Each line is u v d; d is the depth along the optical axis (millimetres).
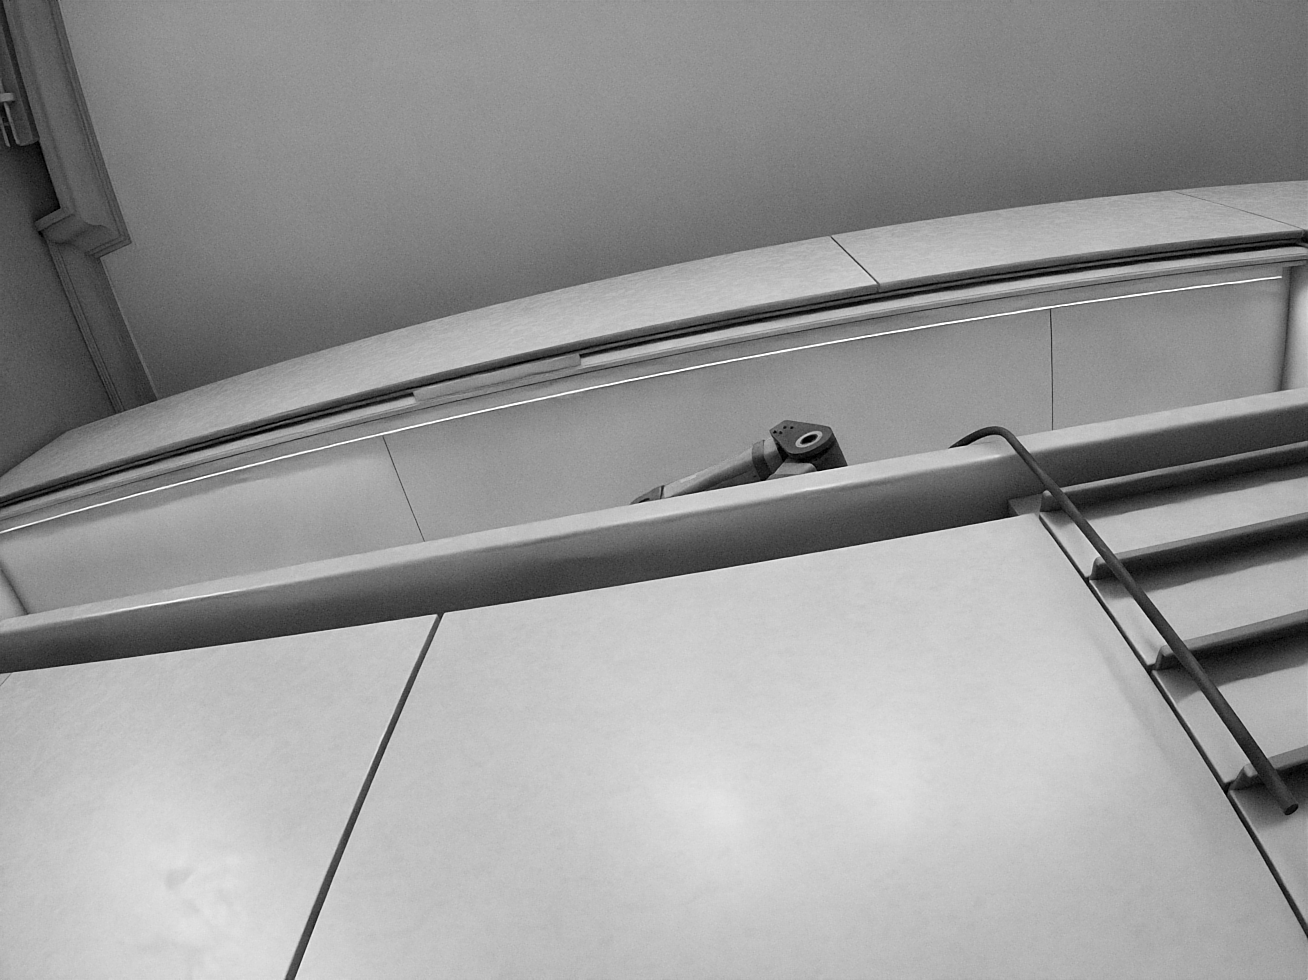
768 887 353
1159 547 474
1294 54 1658
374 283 2107
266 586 687
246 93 1840
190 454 1417
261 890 403
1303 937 248
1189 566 477
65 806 494
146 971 354
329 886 409
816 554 597
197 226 2018
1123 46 1718
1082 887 308
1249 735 300
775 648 511
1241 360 1296
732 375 1358
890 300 1261
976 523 632
